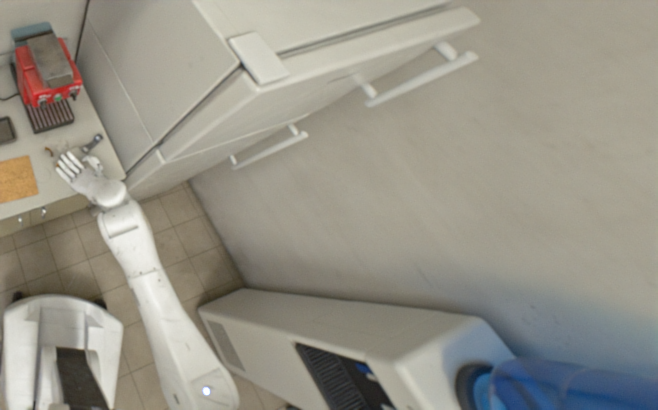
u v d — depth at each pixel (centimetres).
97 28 95.8
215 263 172.5
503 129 67.9
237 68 51.4
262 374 123.2
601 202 59.1
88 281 166.4
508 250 72.4
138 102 84.5
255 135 91.1
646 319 58.2
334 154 103.6
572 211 62.5
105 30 90.9
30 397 114.9
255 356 124.2
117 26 83.3
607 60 54.6
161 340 50.1
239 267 168.8
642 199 55.2
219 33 51.3
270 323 114.4
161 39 66.4
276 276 144.7
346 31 53.0
